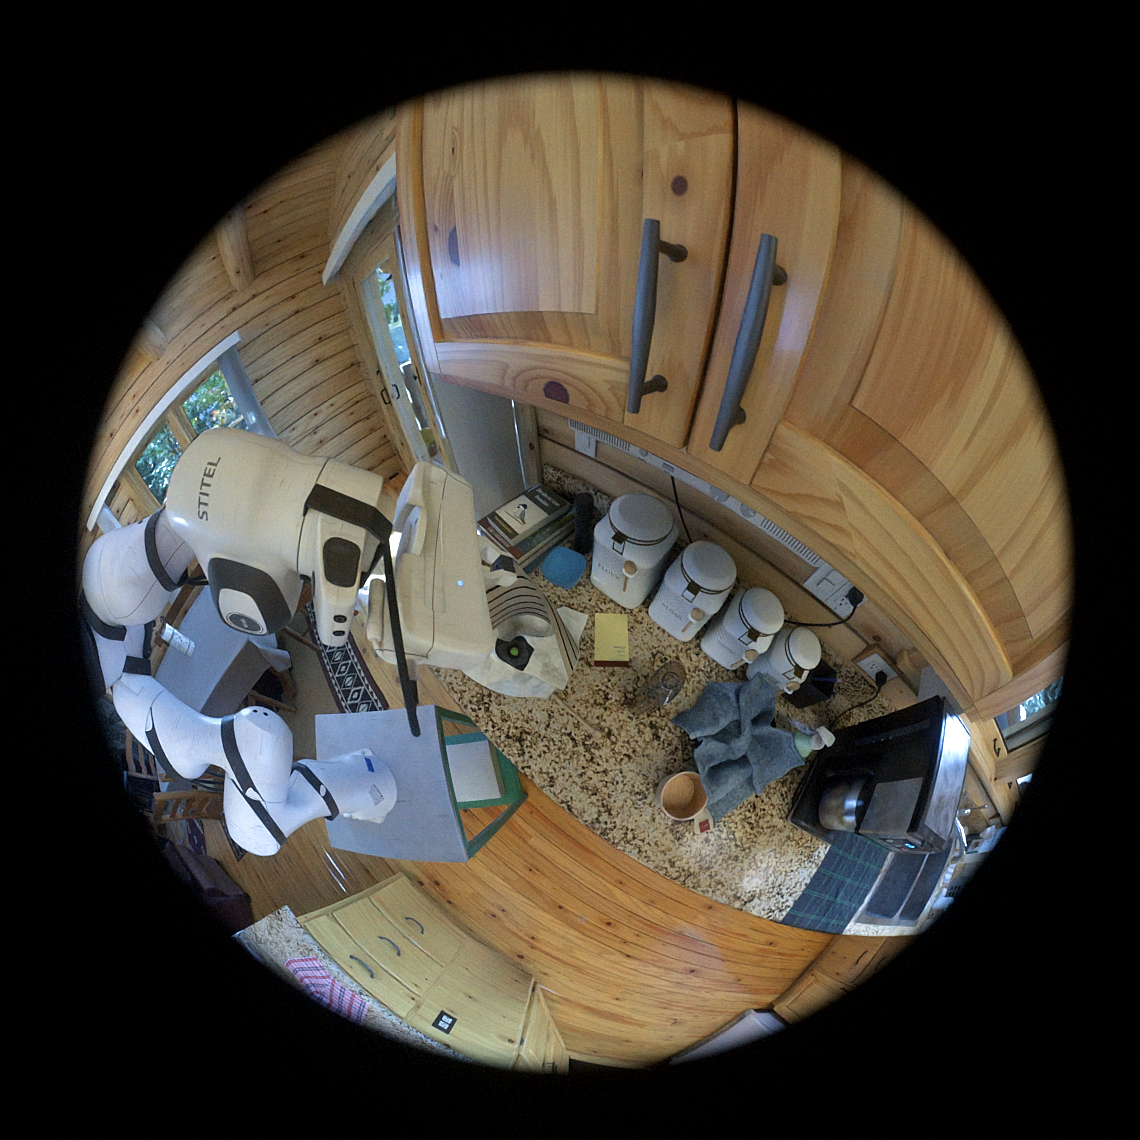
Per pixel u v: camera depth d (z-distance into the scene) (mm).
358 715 514
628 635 637
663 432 194
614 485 736
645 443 236
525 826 1004
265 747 169
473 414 700
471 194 86
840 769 367
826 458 117
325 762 308
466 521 249
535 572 734
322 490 122
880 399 70
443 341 282
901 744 202
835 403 97
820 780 366
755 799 403
